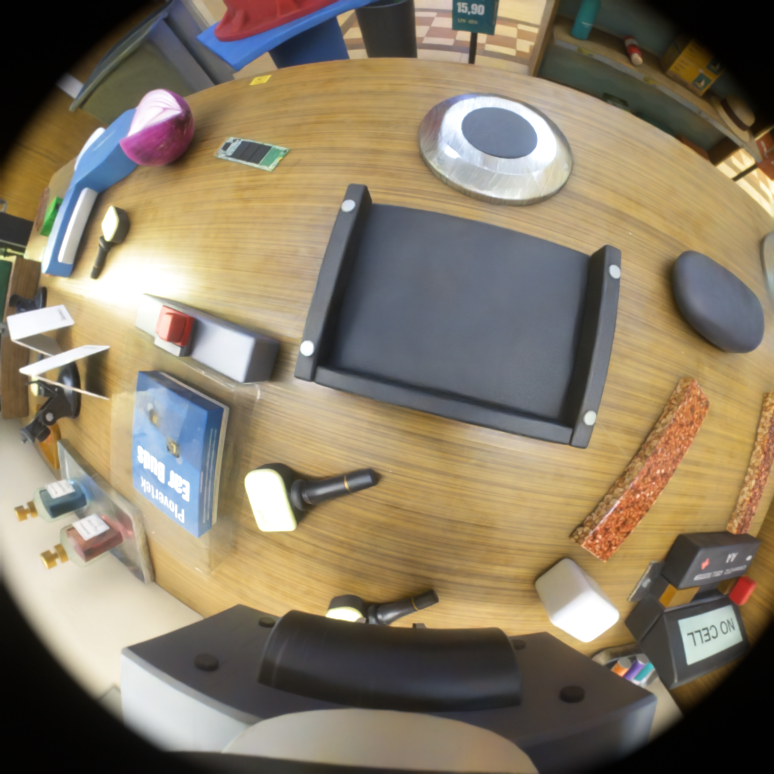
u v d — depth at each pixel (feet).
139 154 0.388
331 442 0.477
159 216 0.526
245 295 0.491
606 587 0.417
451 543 0.456
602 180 0.402
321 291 0.378
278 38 0.459
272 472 0.437
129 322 0.542
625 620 0.406
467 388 0.410
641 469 0.376
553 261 0.388
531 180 0.392
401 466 0.464
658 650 0.260
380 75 0.448
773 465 0.336
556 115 0.406
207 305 0.504
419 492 0.461
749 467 0.353
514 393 0.401
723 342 0.328
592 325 0.351
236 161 0.490
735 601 0.242
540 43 1.838
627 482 0.389
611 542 0.382
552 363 0.393
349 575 0.482
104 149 0.434
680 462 0.362
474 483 0.450
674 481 0.397
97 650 0.231
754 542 0.278
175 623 0.472
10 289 0.509
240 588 0.521
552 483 0.433
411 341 0.417
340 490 0.437
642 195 0.391
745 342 0.302
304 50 0.654
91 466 0.590
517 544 0.442
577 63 2.014
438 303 0.411
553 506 0.433
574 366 0.389
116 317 0.551
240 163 0.492
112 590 0.437
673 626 0.277
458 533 0.455
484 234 0.400
